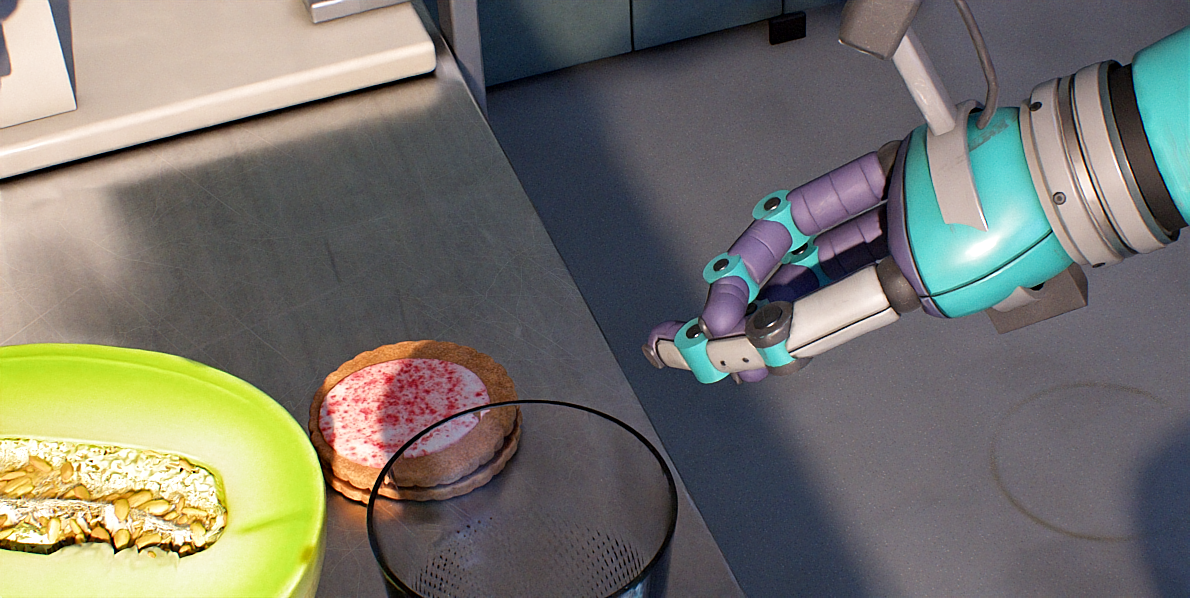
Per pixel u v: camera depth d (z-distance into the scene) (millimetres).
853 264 776
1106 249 708
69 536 720
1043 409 2063
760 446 2046
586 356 865
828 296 729
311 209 938
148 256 921
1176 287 2176
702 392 2101
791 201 768
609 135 2391
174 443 736
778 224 767
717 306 745
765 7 2500
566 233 2277
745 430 2062
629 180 2334
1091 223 701
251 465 727
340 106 989
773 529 1972
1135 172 693
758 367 745
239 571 694
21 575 696
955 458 2024
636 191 2320
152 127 969
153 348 880
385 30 1002
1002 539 1949
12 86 952
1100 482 1993
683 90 2443
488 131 971
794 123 2392
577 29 2435
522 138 2394
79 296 904
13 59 944
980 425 2052
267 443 734
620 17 2444
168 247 924
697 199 2307
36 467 736
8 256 925
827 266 776
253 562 696
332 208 938
